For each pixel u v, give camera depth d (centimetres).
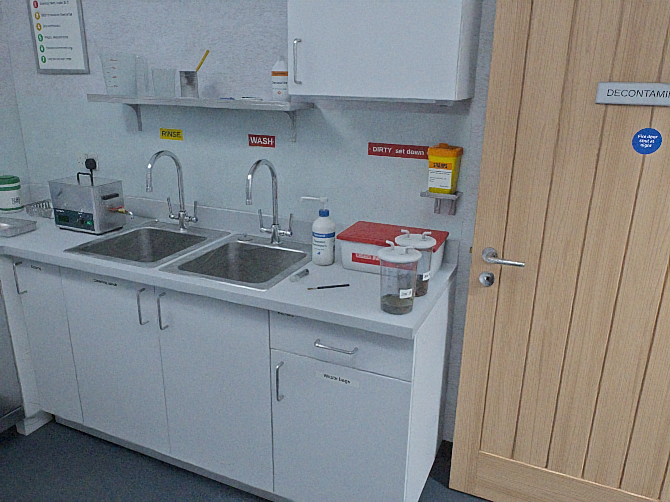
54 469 223.9
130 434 223.8
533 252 176.8
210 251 213.5
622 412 179.8
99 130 259.5
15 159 280.6
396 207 208.4
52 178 282.2
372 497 180.0
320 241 195.4
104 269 196.1
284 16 205.3
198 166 241.5
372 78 167.6
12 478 218.7
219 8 215.5
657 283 164.3
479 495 211.1
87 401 229.4
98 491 212.6
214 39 220.4
